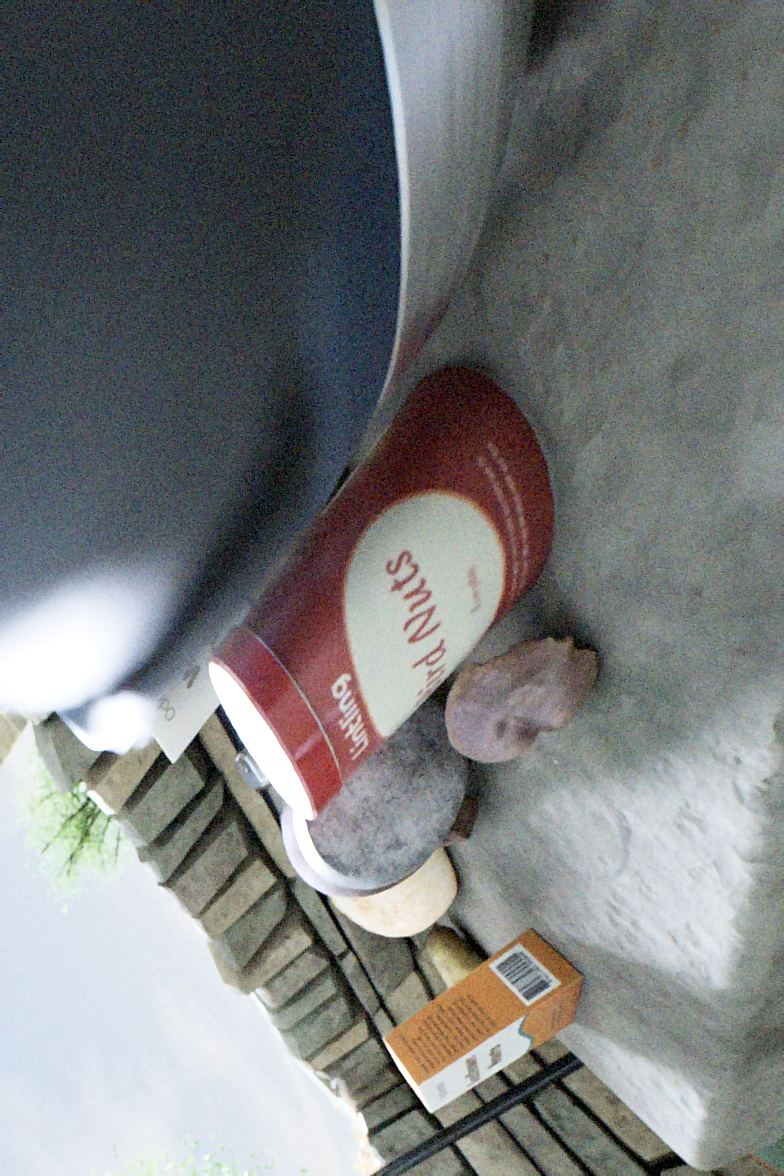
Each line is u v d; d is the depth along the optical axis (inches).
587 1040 18.33
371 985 37.23
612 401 6.11
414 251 4.80
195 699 17.85
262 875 29.63
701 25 4.07
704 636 6.77
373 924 22.33
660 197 4.81
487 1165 37.43
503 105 4.36
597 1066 18.95
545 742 10.81
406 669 8.57
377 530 8.00
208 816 27.23
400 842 13.20
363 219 4.43
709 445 5.56
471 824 14.52
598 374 6.08
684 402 5.53
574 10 4.60
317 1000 37.51
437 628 8.23
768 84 3.97
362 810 13.42
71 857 363.24
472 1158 38.33
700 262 4.83
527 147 5.43
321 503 6.56
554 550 7.96
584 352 6.07
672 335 5.30
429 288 5.16
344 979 38.14
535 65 5.02
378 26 3.89
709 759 7.74
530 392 6.88
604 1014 15.92
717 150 4.36
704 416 5.46
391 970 35.94
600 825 10.83
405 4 3.84
